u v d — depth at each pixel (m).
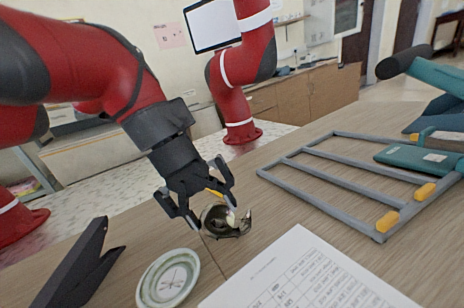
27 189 1.590
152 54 2.059
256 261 0.327
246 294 0.288
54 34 0.211
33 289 0.403
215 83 0.799
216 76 0.768
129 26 1.922
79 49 0.227
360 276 0.279
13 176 1.824
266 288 0.289
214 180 0.354
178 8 2.076
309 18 2.766
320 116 2.644
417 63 0.396
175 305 0.281
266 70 0.702
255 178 0.552
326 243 0.329
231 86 0.794
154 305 0.299
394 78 4.059
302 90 2.369
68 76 0.218
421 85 3.303
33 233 0.657
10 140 0.586
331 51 3.264
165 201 0.354
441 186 0.369
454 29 4.832
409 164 0.441
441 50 4.836
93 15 1.796
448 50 4.977
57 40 0.211
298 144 0.683
